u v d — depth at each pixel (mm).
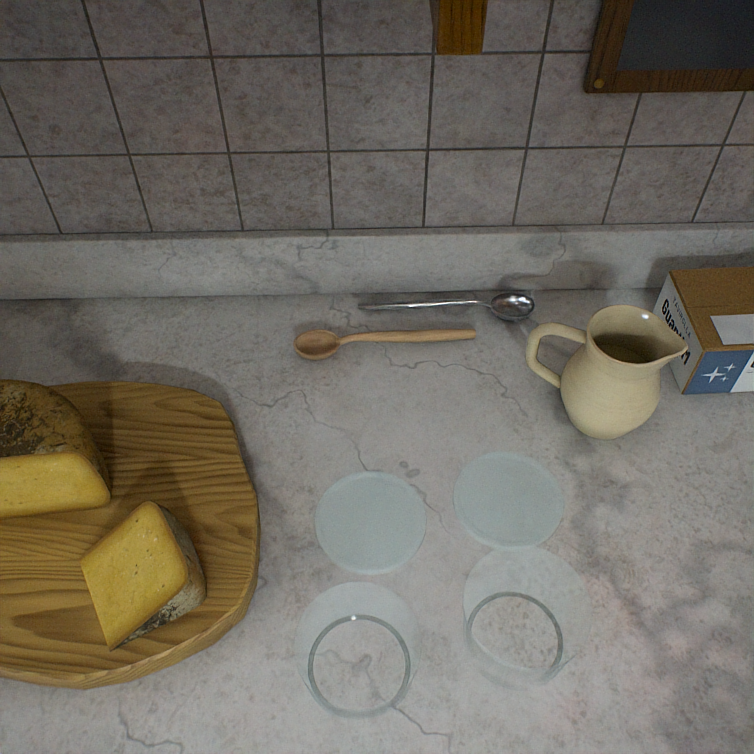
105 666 609
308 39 685
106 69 703
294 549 706
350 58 700
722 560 697
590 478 753
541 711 614
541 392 822
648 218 855
